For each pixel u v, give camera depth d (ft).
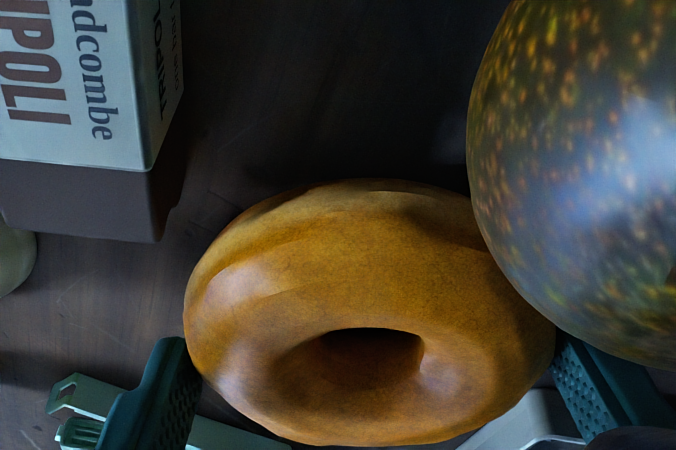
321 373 0.537
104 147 0.347
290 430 0.561
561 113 0.195
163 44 0.348
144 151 0.350
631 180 0.175
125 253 0.565
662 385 0.711
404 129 0.451
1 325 0.667
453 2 0.376
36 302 0.630
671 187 0.166
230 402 0.539
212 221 0.529
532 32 0.215
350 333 0.618
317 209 0.419
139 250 0.561
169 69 0.372
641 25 0.170
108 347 0.688
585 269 0.200
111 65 0.307
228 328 0.448
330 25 0.392
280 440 0.848
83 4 0.281
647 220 0.175
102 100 0.322
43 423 0.853
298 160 0.476
